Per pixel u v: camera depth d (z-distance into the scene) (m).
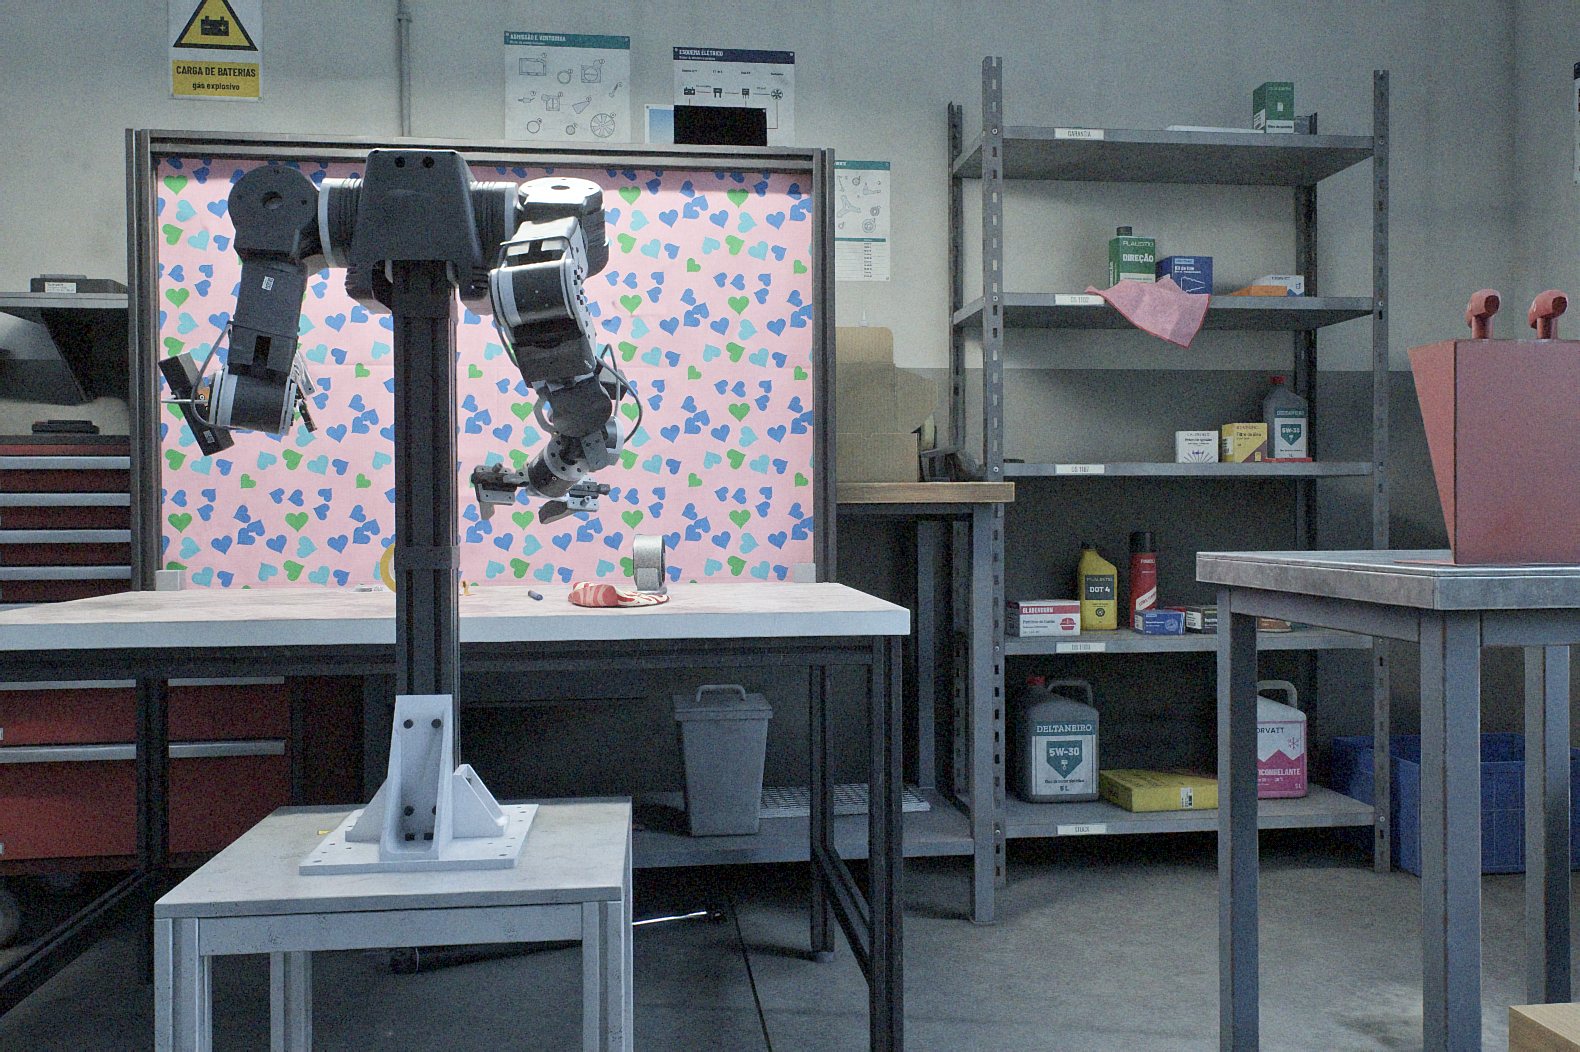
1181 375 3.281
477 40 3.055
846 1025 2.114
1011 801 3.108
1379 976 2.328
